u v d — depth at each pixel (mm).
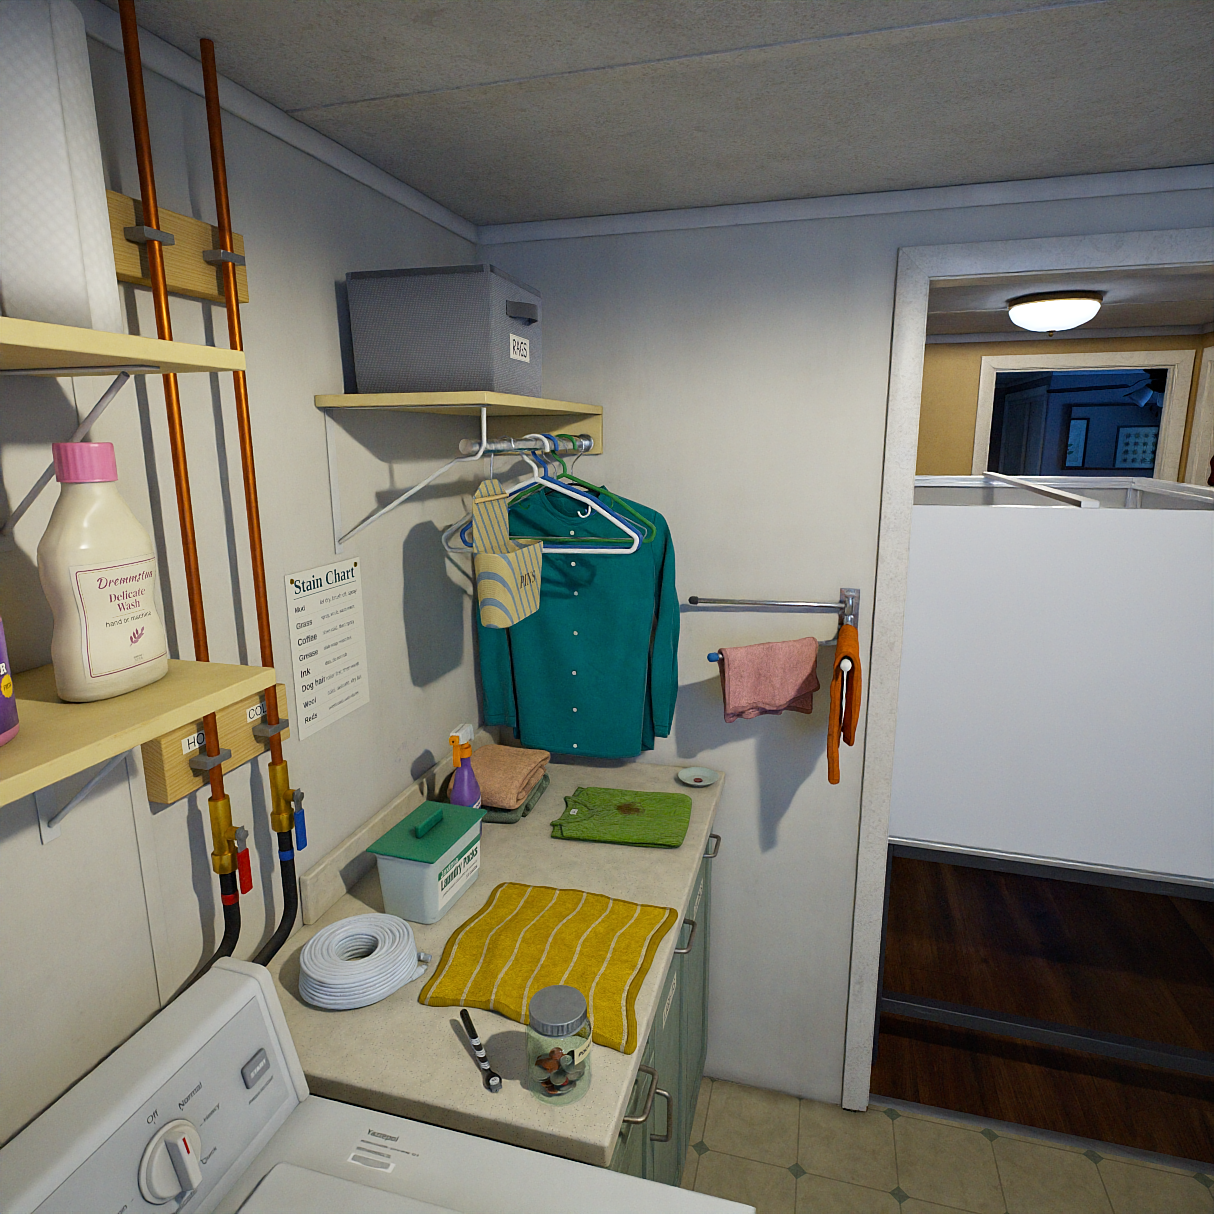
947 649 1883
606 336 1816
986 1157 1901
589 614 1844
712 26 952
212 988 920
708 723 1937
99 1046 967
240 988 923
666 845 1578
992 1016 2059
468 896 1423
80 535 720
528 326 1438
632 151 1367
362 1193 824
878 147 1355
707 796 1812
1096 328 3695
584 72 1062
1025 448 6923
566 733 1920
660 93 1136
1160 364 3661
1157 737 1784
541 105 1175
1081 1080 2126
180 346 709
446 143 1324
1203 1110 2029
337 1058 1053
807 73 1077
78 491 728
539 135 1291
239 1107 883
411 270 1280
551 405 1509
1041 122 1251
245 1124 886
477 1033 1095
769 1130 1979
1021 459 6948
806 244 1663
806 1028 2032
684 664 1924
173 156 1007
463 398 1232
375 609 1516
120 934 989
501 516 1480
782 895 1976
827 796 1892
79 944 933
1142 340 3662
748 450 1780
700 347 1764
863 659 1804
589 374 1844
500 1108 973
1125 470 6036
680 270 1743
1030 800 1894
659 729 1845
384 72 1066
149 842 1021
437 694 1782
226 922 1089
